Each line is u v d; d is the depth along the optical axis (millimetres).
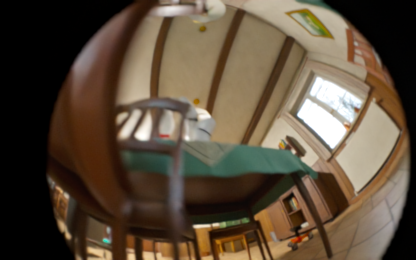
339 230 477
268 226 2535
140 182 556
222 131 2621
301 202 1397
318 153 1426
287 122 2092
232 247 2215
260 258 980
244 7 528
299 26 554
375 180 456
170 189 229
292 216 1627
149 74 1255
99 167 63
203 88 1782
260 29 999
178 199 224
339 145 1103
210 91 1749
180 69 1399
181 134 339
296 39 1007
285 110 2209
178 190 238
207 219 993
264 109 2251
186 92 1753
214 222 987
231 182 772
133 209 172
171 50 1081
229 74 1677
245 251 1980
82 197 69
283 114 2170
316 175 547
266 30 1008
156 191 662
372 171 520
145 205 191
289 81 1902
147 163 296
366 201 427
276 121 2515
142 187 596
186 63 1349
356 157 783
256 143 3178
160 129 2145
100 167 65
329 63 895
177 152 295
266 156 538
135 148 247
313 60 1190
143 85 1354
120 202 133
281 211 1766
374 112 397
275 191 863
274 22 756
